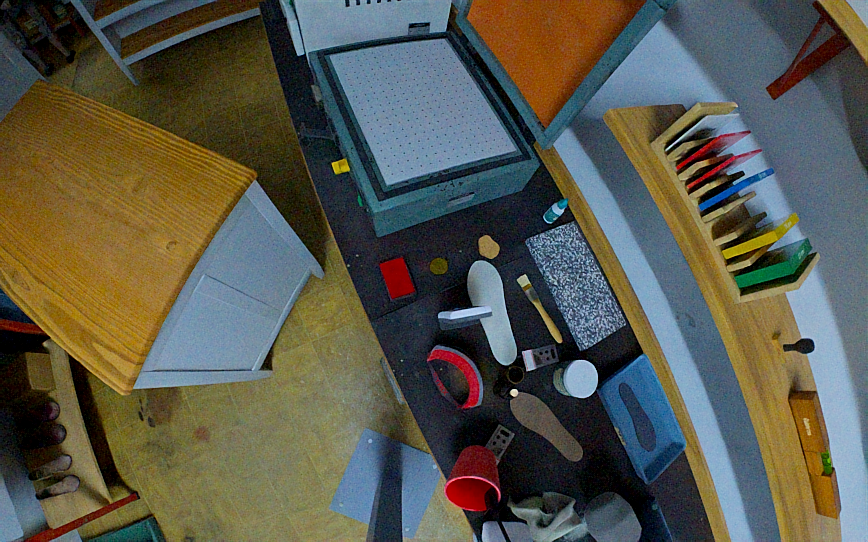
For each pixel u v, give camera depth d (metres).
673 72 0.467
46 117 0.474
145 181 0.558
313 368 1.384
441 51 0.705
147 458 1.061
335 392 1.388
